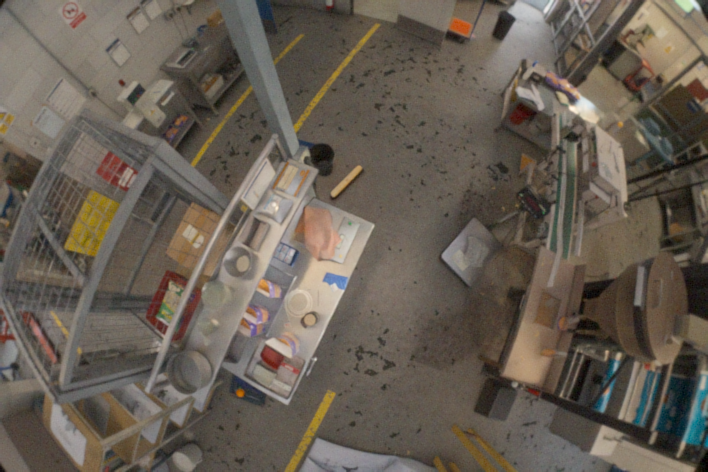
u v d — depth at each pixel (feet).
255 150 9.022
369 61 10.292
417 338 7.332
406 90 9.790
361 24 11.204
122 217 1.814
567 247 5.355
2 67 1.898
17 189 6.970
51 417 2.110
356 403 6.823
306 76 10.033
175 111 8.673
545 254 5.119
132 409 4.013
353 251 5.202
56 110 4.112
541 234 5.524
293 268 5.114
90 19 3.582
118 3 4.052
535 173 8.697
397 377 7.027
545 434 6.179
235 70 9.438
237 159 8.936
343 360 7.180
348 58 10.349
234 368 4.572
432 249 8.039
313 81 9.936
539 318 4.742
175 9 5.977
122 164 6.334
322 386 6.966
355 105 9.538
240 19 1.743
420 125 9.290
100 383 1.861
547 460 5.839
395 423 6.628
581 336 4.268
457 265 7.501
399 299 7.646
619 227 8.230
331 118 9.364
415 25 10.391
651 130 5.416
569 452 5.816
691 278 1.908
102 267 1.727
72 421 2.226
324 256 4.840
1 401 1.568
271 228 3.691
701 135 5.237
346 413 6.736
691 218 6.591
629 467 2.657
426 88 9.848
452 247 7.647
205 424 6.489
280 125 3.428
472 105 9.652
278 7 11.966
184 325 3.810
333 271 5.099
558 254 5.071
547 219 5.718
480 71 10.312
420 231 8.193
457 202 8.457
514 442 6.209
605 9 5.931
